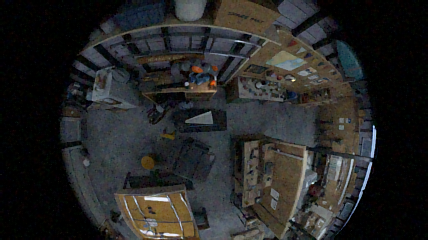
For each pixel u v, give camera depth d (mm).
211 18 633
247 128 3412
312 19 537
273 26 792
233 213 3394
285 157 1944
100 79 1086
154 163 2432
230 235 3418
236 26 658
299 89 3083
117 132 2446
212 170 3170
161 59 1439
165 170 2836
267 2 428
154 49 1273
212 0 603
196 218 2837
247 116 3404
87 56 673
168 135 2567
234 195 3337
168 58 1454
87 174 1958
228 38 1069
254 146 2474
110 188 2295
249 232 3445
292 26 812
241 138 3369
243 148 2554
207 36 993
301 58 1360
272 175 2276
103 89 1109
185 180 2761
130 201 1810
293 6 502
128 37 788
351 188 2041
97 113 2202
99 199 2072
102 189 2177
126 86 1717
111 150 2380
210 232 3194
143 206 1902
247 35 1084
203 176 1921
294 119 3960
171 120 2867
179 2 391
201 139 3077
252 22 597
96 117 2193
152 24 522
